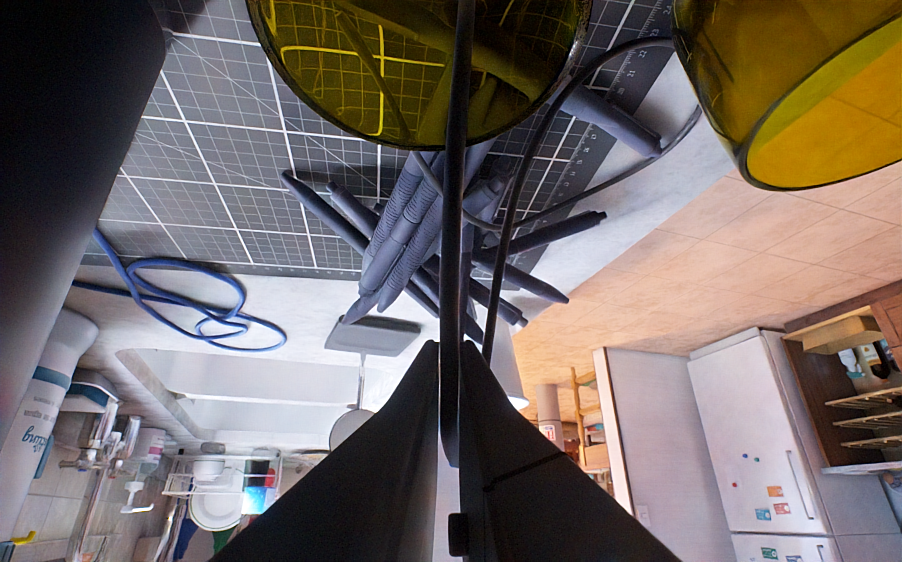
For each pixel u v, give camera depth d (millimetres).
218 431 1243
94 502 777
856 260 2185
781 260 2179
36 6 128
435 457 79
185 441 1229
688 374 3442
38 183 120
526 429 59
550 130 241
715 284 2401
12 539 485
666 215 316
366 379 941
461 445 79
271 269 374
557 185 282
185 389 882
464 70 90
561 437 4003
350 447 55
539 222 317
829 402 2695
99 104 141
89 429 743
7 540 386
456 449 92
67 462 728
